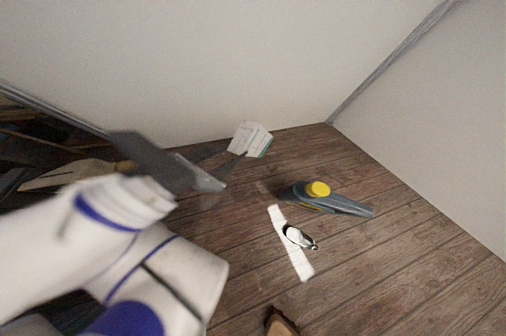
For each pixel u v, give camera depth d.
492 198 0.385
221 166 0.216
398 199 0.523
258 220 0.445
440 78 0.391
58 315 0.622
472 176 0.403
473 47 0.329
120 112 0.379
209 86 0.379
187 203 0.468
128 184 0.124
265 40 0.306
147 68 0.294
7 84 0.249
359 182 0.564
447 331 0.311
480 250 0.424
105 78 0.290
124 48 0.252
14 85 0.255
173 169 0.103
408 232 0.447
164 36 0.251
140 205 0.119
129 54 0.262
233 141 0.271
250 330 0.296
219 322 0.301
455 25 0.340
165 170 0.099
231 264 0.367
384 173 0.603
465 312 0.333
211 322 0.300
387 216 0.478
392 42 0.410
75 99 0.313
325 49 0.369
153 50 0.267
